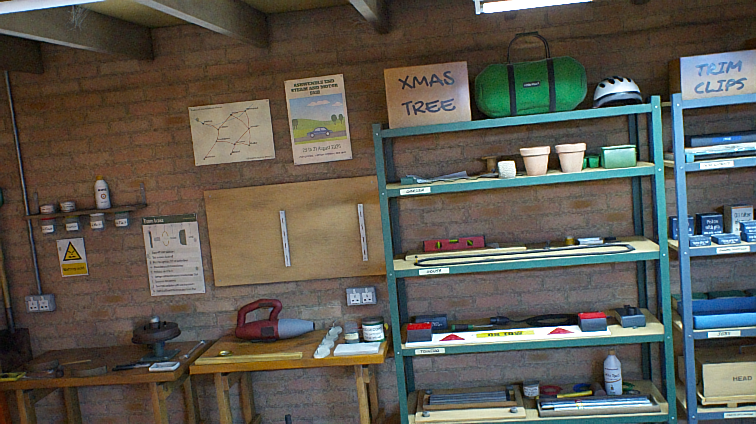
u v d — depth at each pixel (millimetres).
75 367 3432
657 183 2969
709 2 3270
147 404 3842
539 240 3492
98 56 3634
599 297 3493
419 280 3585
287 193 3589
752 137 3084
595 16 3337
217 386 3301
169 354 3467
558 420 3145
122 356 3541
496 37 3399
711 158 3069
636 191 3397
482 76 3122
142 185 3687
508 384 3598
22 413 3345
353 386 3694
